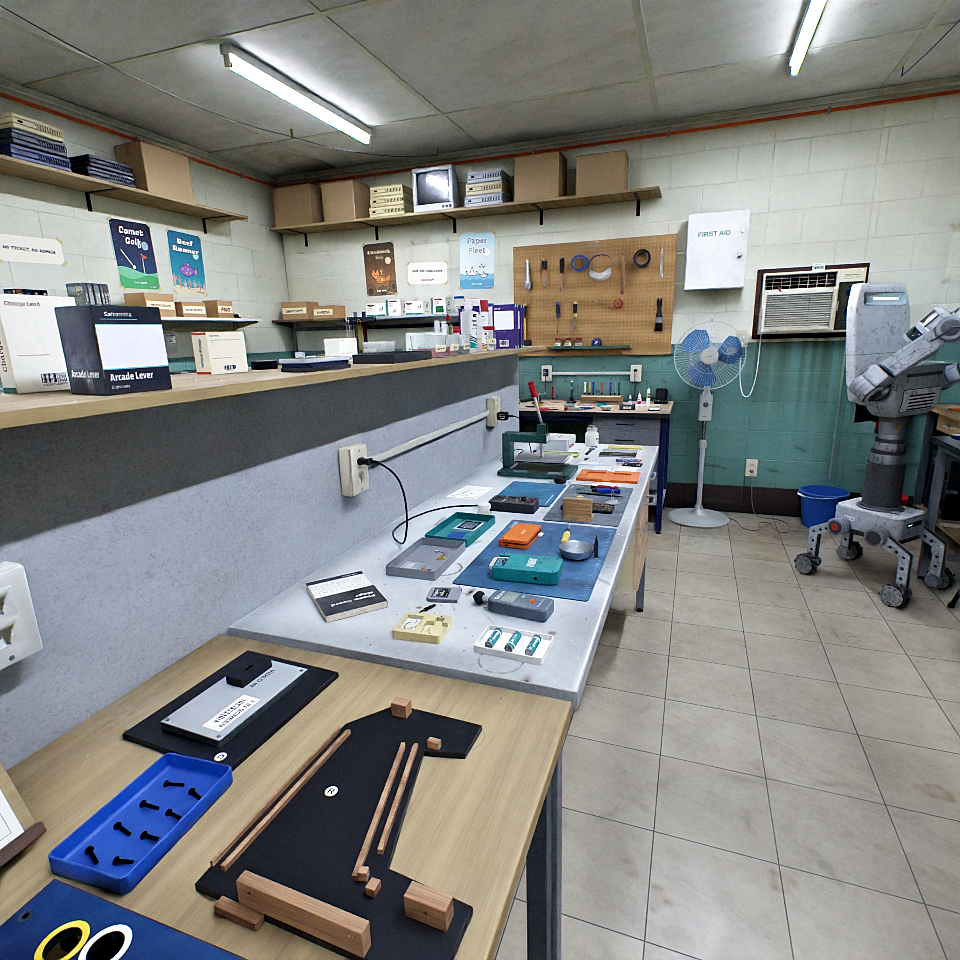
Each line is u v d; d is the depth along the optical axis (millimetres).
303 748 742
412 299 4612
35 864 591
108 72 2855
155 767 695
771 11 2464
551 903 975
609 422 3689
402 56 2752
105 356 720
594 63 2880
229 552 1054
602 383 4028
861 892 1373
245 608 1102
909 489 3748
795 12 2479
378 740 739
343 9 2338
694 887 1392
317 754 715
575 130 3830
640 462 2264
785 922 1308
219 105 3276
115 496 839
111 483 833
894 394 2608
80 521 794
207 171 4121
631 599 2863
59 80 2920
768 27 2594
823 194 3532
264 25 2451
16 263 3019
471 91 3168
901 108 3315
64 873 572
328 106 3273
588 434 2576
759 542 3568
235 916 523
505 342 2288
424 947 491
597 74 3005
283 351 4979
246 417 1074
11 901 554
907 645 2400
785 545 3509
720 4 2396
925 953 1242
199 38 2550
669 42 2695
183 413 942
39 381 802
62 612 779
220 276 4282
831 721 1955
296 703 818
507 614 1068
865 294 2692
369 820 618
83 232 3330
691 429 4119
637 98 3333
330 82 3012
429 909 503
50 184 3148
